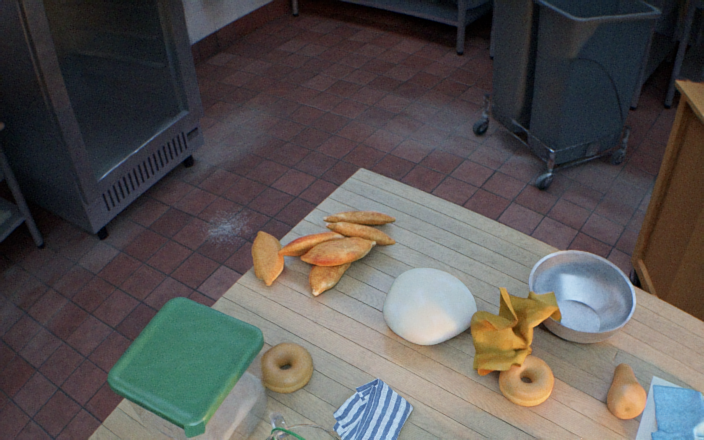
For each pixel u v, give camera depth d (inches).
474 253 52.31
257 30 146.74
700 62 125.03
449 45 139.98
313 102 125.23
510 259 52.04
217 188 110.54
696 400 44.15
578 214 107.25
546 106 99.20
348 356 46.90
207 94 128.92
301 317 48.74
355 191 56.31
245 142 117.95
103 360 90.83
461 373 46.22
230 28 139.04
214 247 102.49
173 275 99.35
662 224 85.34
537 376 44.44
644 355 47.30
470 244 52.85
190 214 107.09
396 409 43.55
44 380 89.05
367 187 56.60
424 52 137.61
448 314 45.96
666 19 135.28
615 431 43.93
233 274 99.23
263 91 128.41
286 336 47.81
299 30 145.49
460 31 130.98
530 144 109.30
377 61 134.99
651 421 44.30
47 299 97.56
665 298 87.94
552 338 47.93
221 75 133.49
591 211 107.90
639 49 91.79
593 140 105.40
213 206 107.88
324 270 49.78
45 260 102.47
